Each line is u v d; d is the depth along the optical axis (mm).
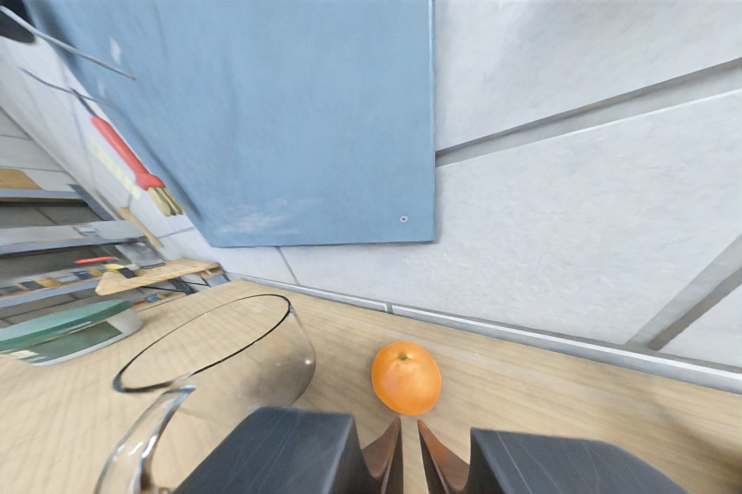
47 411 149
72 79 309
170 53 152
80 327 209
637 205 85
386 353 124
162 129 229
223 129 173
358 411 118
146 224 778
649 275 96
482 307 161
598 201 90
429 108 90
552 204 99
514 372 131
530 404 109
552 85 77
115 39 176
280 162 162
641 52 64
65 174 985
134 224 823
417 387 102
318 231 192
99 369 194
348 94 104
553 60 74
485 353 151
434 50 83
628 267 98
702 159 70
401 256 173
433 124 95
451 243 141
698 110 65
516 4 71
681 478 75
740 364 98
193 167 247
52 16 206
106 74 220
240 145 175
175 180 304
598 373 123
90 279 960
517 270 128
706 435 87
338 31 91
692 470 77
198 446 110
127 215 778
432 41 78
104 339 237
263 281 430
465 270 148
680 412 97
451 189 119
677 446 85
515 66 79
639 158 77
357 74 97
